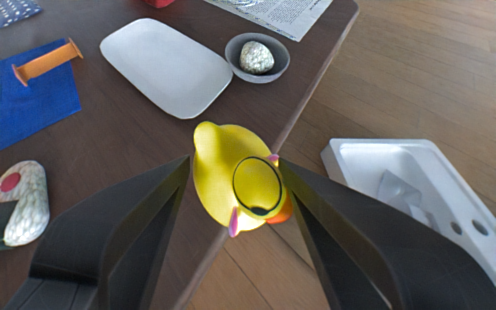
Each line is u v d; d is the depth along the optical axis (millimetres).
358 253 54
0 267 191
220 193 109
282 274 655
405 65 1283
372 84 1187
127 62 374
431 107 1064
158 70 358
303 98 314
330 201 69
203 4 539
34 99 330
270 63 319
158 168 99
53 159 261
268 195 88
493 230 619
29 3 548
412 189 737
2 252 199
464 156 886
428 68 1258
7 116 309
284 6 514
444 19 1621
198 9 521
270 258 682
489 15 1636
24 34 471
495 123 988
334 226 65
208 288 639
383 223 57
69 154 265
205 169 114
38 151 270
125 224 60
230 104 311
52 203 226
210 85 323
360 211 63
